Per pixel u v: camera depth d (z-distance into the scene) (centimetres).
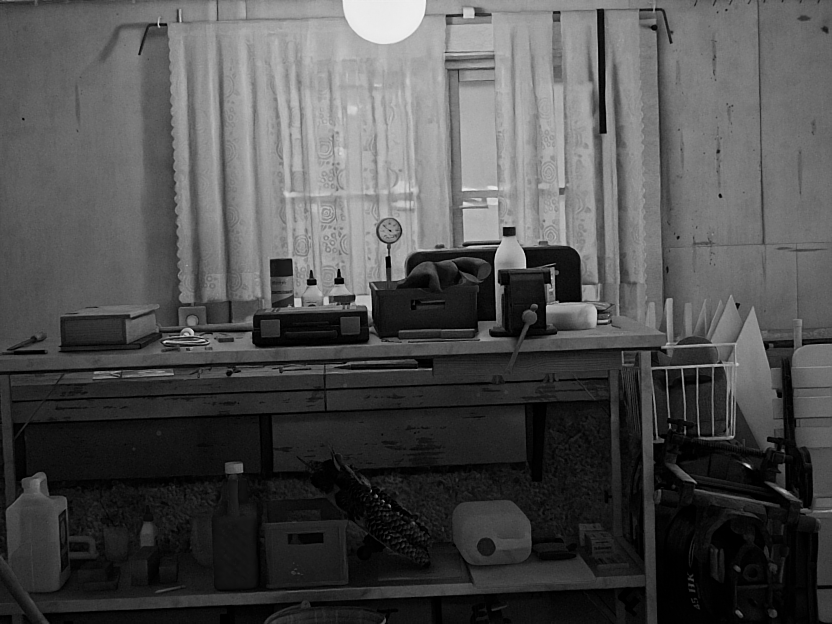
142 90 547.1
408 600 487.6
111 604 447.3
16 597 381.3
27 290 549.4
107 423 514.5
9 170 546.6
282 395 515.6
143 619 459.6
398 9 471.7
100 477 515.4
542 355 457.5
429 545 464.4
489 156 576.4
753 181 558.5
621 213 571.5
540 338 446.5
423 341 446.8
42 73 545.2
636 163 544.7
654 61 552.5
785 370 504.0
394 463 519.4
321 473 459.6
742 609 430.6
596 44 551.2
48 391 511.9
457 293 465.7
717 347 518.4
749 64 555.9
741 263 559.9
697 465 473.8
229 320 553.2
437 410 519.0
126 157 548.1
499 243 526.5
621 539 499.5
